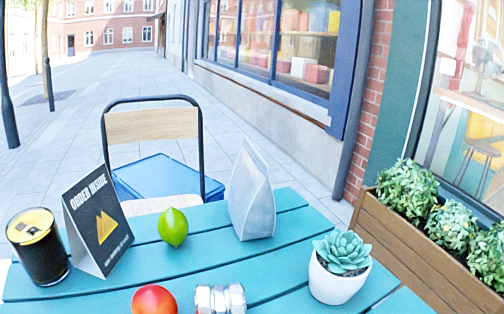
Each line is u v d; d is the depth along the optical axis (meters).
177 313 0.297
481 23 1.539
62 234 0.387
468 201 1.037
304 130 2.303
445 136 1.873
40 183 1.726
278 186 2.054
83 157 2.222
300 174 2.262
